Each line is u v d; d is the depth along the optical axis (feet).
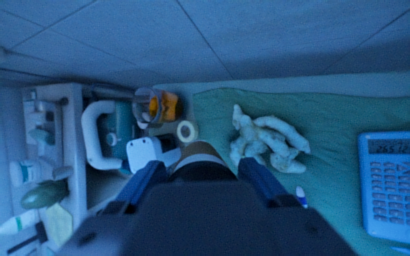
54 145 1.989
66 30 0.727
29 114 1.910
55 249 2.324
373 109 0.636
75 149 1.743
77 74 1.729
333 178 0.719
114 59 1.122
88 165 3.553
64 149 1.878
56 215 2.080
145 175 0.274
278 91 0.807
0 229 2.201
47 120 1.740
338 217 0.721
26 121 2.474
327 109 0.711
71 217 1.897
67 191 1.889
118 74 1.613
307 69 1.110
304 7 0.491
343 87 0.681
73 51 1.004
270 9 0.509
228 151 0.963
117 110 1.263
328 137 0.718
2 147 2.391
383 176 0.621
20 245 2.244
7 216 2.509
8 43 0.927
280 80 0.798
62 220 2.029
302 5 0.483
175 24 0.627
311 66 1.042
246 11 0.525
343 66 1.009
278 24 0.589
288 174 0.812
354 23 0.558
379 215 0.635
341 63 0.957
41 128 2.136
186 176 0.296
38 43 0.903
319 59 0.912
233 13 0.539
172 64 1.166
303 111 0.757
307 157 0.764
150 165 0.310
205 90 1.015
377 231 0.641
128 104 1.292
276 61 0.984
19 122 2.508
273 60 0.969
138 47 0.880
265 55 0.897
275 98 0.812
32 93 2.243
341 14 0.514
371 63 0.931
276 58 0.934
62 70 1.570
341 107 0.686
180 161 0.396
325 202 0.743
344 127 0.688
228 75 1.406
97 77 1.840
